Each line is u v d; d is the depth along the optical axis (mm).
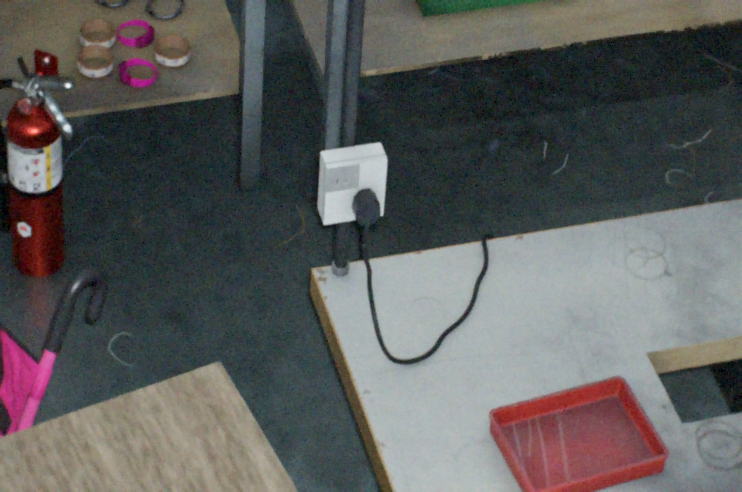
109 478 2430
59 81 3936
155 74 4318
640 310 3052
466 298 3044
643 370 2964
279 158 4484
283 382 4014
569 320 3026
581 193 4472
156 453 2462
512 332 3000
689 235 3177
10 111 4012
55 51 4348
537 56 4804
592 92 4723
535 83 4732
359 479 3853
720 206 3230
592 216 4421
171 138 4506
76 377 3986
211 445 2477
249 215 4347
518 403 2857
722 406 4051
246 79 4244
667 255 3141
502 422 2862
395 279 3062
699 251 3152
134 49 4372
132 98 4257
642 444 2857
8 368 3208
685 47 4869
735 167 4570
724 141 4632
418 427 2856
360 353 2949
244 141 4329
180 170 4433
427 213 4391
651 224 3188
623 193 4481
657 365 3013
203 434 2489
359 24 2821
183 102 4595
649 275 3106
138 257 4234
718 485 2819
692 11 4608
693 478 2825
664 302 3067
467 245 3125
